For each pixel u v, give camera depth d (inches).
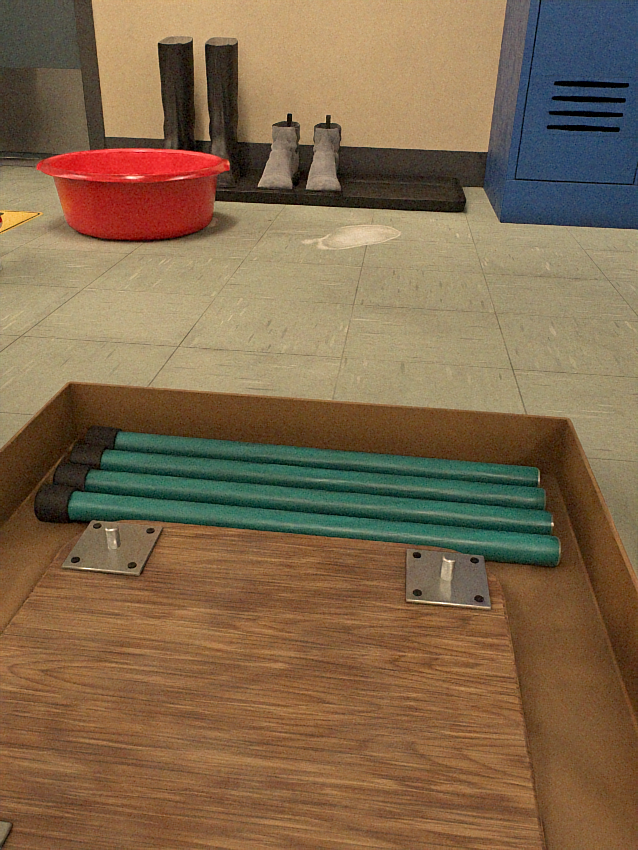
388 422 28.60
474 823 14.94
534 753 17.55
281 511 24.42
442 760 16.23
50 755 16.10
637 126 64.76
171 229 60.22
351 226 66.89
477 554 23.58
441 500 26.22
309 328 43.40
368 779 15.77
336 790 15.52
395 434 28.81
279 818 14.93
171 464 27.04
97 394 29.56
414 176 85.76
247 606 20.45
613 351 41.31
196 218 61.55
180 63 77.76
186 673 18.26
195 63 84.20
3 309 45.06
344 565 22.14
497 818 15.05
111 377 36.59
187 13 81.94
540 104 64.86
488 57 80.46
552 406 34.87
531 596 22.52
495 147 77.46
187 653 18.85
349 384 36.53
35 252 56.73
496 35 79.42
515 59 67.65
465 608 20.59
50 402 27.89
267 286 50.46
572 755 17.53
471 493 26.07
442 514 24.88
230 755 16.21
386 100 83.63
